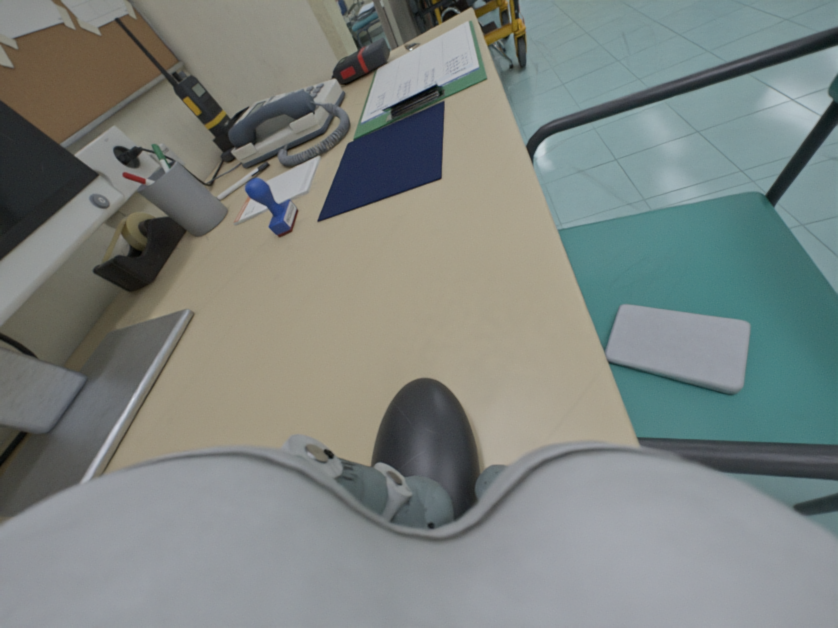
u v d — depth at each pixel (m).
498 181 0.294
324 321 0.279
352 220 0.361
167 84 0.715
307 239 0.378
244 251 0.431
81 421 0.323
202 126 0.779
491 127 0.356
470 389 0.189
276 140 0.599
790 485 0.621
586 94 1.673
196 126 0.762
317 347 0.264
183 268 0.484
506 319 0.207
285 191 0.483
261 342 0.299
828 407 0.336
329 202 0.405
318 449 0.085
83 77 0.553
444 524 0.103
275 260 0.380
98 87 0.571
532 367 0.182
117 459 0.285
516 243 0.242
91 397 0.343
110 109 0.579
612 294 0.503
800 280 0.412
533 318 0.200
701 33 1.576
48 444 0.323
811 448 0.191
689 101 1.337
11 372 0.316
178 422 0.280
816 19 1.315
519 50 2.048
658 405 0.396
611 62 1.754
